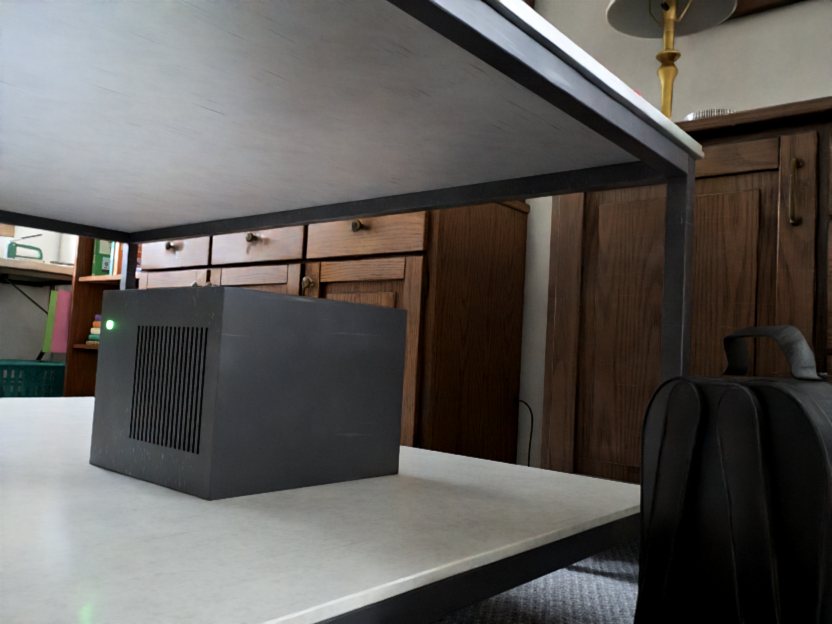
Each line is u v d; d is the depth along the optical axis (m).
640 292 1.306
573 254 1.397
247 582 0.539
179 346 0.876
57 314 3.120
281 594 0.517
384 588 0.550
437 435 1.687
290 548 0.637
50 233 3.961
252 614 0.475
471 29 0.640
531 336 1.992
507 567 0.687
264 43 0.770
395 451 1.058
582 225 1.391
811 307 1.121
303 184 1.419
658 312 1.281
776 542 0.565
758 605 0.569
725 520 0.638
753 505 0.583
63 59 0.846
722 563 0.638
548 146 1.081
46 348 3.121
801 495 0.545
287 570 0.573
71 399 2.020
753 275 1.182
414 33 0.726
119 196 1.639
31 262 3.149
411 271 1.705
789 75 1.614
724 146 1.228
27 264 3.136
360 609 0.530
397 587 0.562
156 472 0.887
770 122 1.175
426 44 0.751
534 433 1.960
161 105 0.991
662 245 1.286
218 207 1.706
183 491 0.845
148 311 0.932
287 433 0.898
